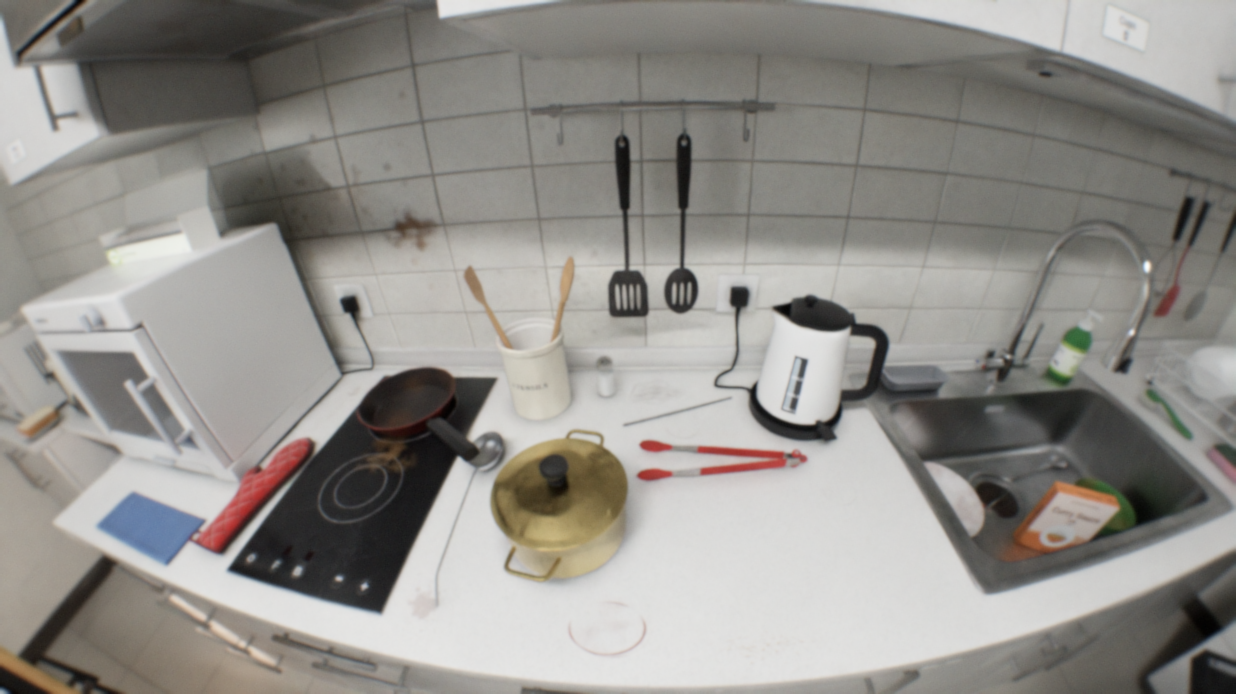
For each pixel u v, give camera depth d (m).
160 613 0.926
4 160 0.324
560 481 0.480
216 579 0.411
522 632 0.406
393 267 0.788
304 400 0.738
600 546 0.456
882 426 0.674
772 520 0.531
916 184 0.657
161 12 0.270
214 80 0.499
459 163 0.677
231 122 0.611
